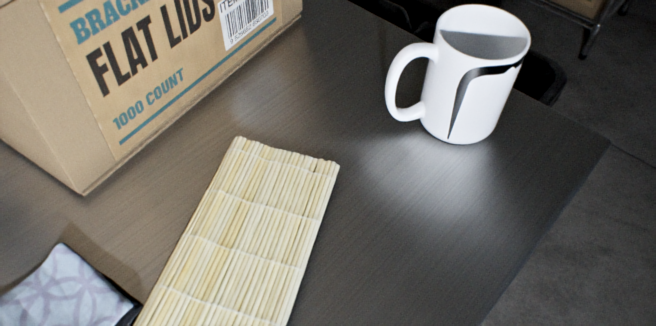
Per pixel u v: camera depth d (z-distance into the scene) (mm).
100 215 472
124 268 439
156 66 482
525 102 579
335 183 501
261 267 434
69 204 479
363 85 590
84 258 444
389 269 444
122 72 450
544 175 514
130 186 493
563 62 2020
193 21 497
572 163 524
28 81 377
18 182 493
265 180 490
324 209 472
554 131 552
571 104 1872
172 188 493
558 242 1504
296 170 496
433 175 510
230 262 438
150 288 428
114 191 489
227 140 533
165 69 495
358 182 503
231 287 423
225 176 488
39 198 482
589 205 1590
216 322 404
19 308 406
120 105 466
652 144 1757
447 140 527
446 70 467
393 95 500
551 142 542
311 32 650
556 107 1860
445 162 521
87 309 404
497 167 519
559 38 2117
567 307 1378
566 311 1371
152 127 518
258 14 583
